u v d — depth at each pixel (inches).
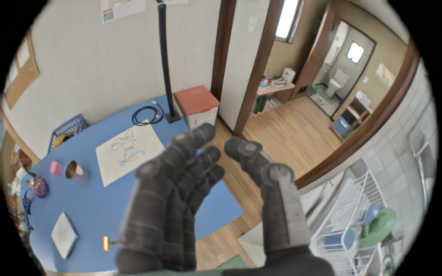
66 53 13.81
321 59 64.09
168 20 26.05
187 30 31.43
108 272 20.65
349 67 85.73
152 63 34.47
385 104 11.29
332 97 111.21
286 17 41.62
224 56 43.64
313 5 33.95
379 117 13.41
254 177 3.47
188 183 3.63
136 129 21.80
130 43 25.60
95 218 12.02
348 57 80.51
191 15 27.74
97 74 25.63
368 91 46.56
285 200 2.31
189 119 43.28
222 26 34.74
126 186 15.97
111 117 22.82
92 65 22.63
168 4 21.85
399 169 7.83
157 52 32.55
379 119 12.97
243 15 27.66
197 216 15.31
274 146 61.24
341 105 70.61
